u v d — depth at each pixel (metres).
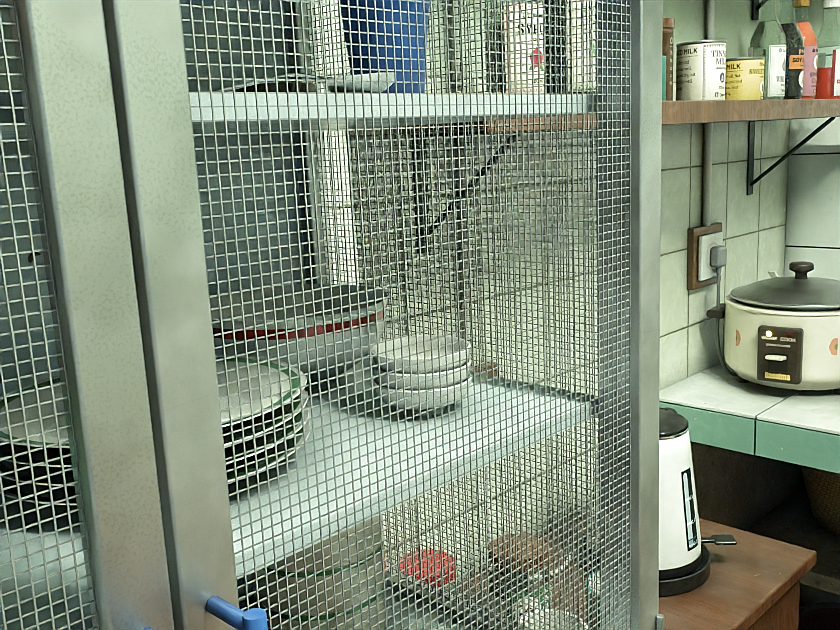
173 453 0.383
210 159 0.849
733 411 1.480
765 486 1.874
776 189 1.895
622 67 0.620
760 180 1.833
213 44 0.838
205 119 0.428
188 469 0.390
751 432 1.462
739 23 1.696
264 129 0.671
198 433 0.391
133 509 0.372
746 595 1.169
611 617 0.738
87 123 0.341
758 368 1.538
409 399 0.667
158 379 0.375
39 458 0.516
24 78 0.331
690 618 1.121
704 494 1.667
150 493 0.377
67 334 0.347
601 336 0.695
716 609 1.139
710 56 1.358
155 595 0.385
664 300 1.598
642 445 0.680
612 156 0.622
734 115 1.249
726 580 1.210
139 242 0.364
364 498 0.483
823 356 1.498
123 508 0.369
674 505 1.174
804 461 1.409
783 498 1.954
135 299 0.363
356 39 0.635
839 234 1.874
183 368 0.382
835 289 1.533
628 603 0.712
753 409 1.486
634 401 0.674
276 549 0.488
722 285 1.760
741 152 1.756
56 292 0.348
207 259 0.858
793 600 1.266
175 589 0.397
